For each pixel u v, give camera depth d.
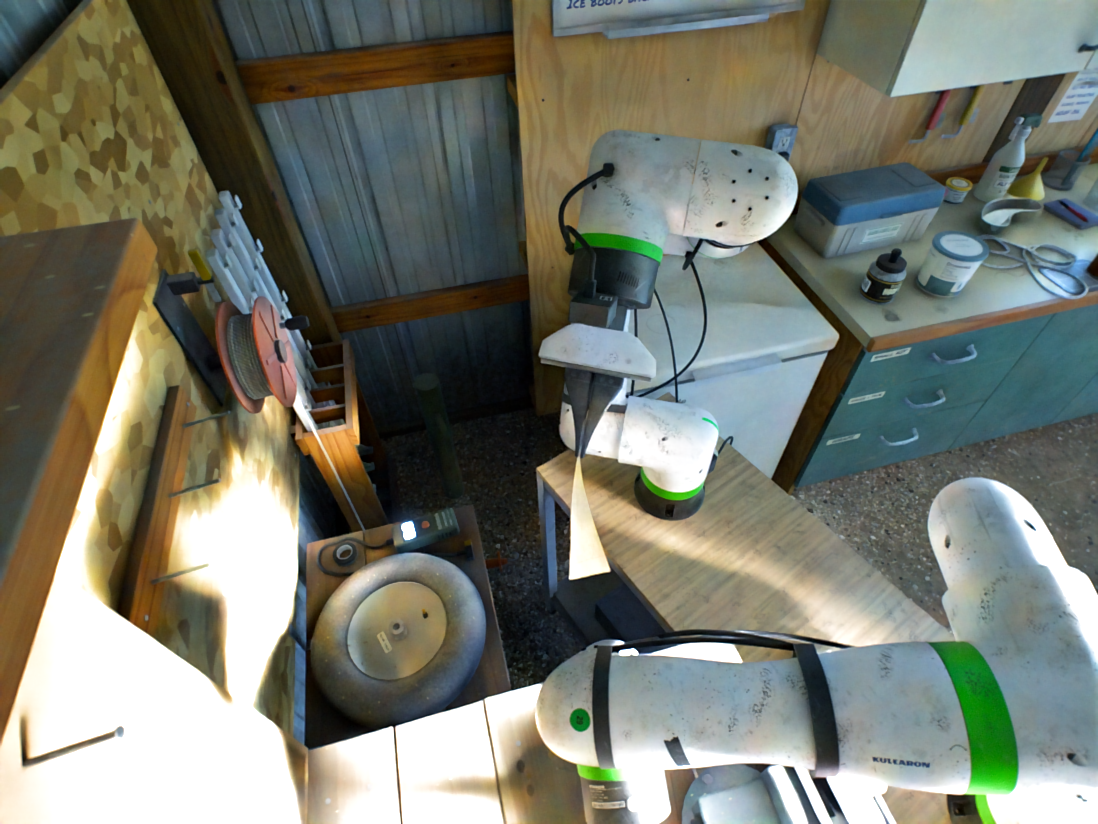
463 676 1.250
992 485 0.623
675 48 1.483
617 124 1.587
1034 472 2.277
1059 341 1.836
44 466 0.173
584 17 1.371
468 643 1.280
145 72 1.159
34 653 0.414
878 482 2.261
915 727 0.497
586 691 0.580
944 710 0.496
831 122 1.752
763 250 1.835
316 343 1.847
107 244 0.249
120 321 0.230
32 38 0.915
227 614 1.019
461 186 1.787
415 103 1.586
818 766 0.524
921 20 1.263
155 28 1.192
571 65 1.448
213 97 1.303
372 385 2.275
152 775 0.513
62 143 0.823
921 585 1.985
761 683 0.558
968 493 0.626
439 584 1.371
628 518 1.268
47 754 0.386
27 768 0.388
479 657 1.293
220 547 1.046
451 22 1.476
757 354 1.538
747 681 0.562
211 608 0.966
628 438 1.126
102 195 0.900
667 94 1.562
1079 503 2.182
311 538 1.818
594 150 0.669
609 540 1.234
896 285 1.584
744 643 0.599
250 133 1.379
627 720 0.559
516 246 1.990
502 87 1.613
